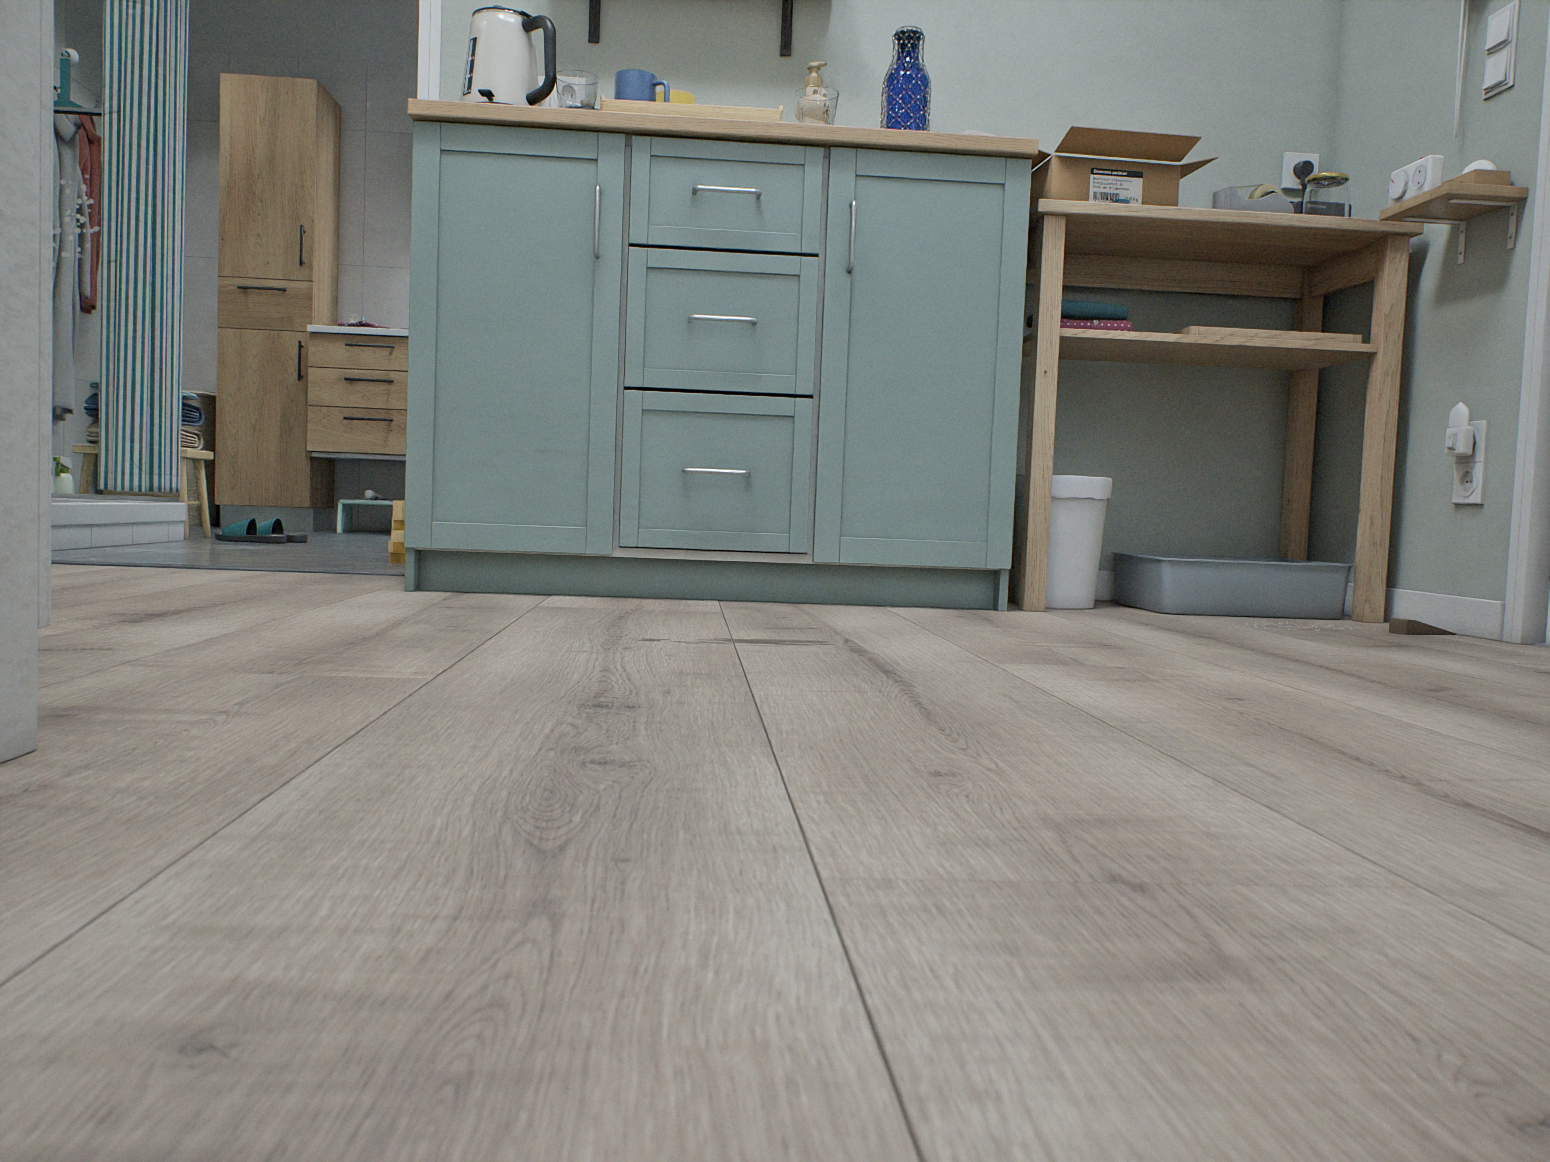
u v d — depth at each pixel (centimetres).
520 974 47.8
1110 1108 38.8
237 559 306.2
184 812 69.3
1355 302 266.6
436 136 221.9
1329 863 68.1
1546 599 209.9
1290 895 61.9
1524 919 59.5
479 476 226.6
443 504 226.5
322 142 517.5
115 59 354.4
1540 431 207.9
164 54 359.4
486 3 262.2
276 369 513.3
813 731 102.1
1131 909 58.7
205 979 46.1
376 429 505.4
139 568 261.2
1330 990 49.4
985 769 89.6
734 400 228.8
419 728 96.6
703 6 265.6
